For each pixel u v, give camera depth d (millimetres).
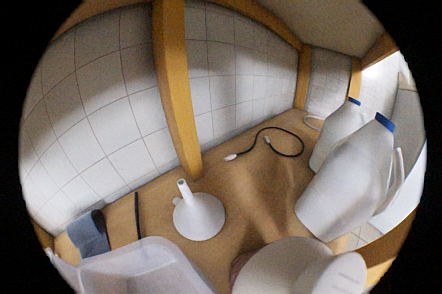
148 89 202
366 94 306
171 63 136
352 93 388
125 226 179
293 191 255
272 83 501
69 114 85
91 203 172
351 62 291
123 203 229
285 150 390
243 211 230
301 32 324
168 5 67
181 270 127
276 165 334
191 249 165
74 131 107
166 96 183
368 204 57
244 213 226
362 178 73
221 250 165
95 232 114
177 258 146
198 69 255
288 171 311
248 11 185
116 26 68
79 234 79
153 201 247
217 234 192
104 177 196
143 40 132
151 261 130
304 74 625
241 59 319
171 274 117
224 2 137
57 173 75
